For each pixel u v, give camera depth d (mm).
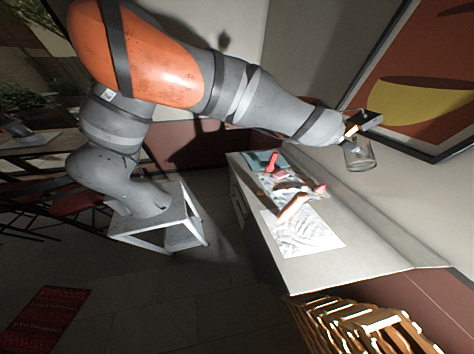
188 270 1247
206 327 979
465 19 332
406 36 422
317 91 770
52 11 890
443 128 394
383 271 505
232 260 1301
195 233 932
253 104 275
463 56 344
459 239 415
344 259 538
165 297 1108
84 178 419
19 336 958
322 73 720
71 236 1517
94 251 1391
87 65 191
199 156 2125
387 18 460
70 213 959
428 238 477
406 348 456
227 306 1060
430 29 380
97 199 993
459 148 370
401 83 453
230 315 1022
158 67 192
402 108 463
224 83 240
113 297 1115
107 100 290
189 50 200
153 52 181
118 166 460
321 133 314
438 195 436
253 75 249
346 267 517
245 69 244
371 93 533
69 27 167
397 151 506
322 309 609
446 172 412
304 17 750
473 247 395
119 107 301
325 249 566
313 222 660
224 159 2271
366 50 530
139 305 1075
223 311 1039
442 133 397
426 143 429
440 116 394
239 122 321
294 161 1052
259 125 318
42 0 852
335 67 651
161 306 1068
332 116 290
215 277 1203
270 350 896
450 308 463
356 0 526
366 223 646
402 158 497
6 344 933
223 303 1073
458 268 429
